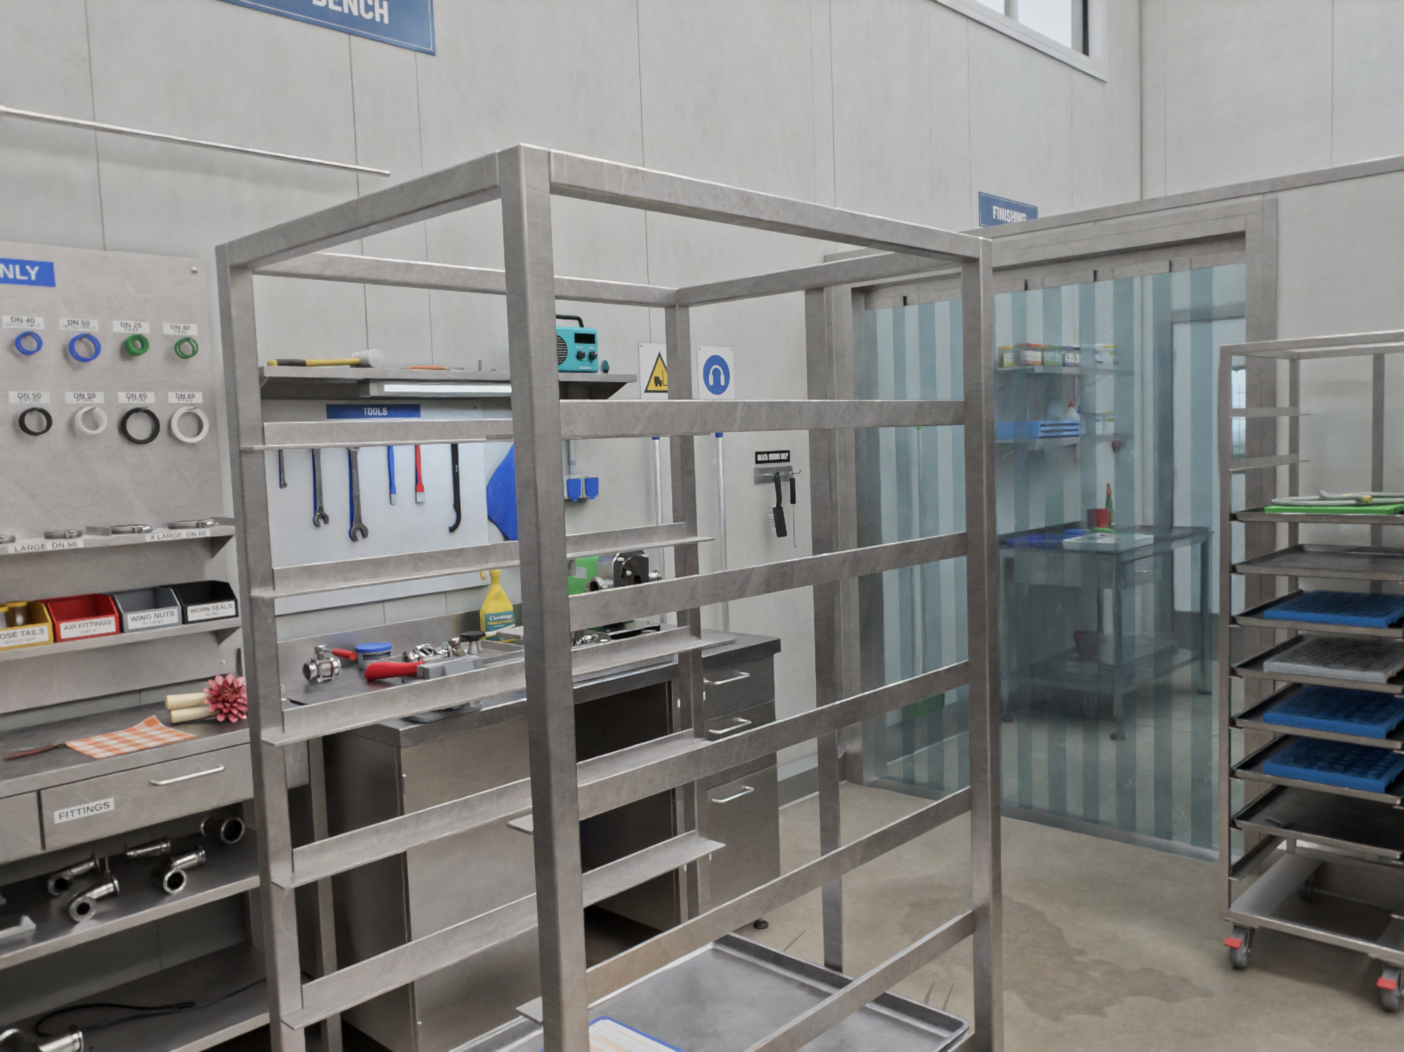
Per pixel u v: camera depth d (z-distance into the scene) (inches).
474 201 31.49
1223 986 117.89
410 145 129.69
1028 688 238.87
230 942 117.14
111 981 108.74
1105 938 129.89
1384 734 112.87
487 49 136.97
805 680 186.26
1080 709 235.00
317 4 120.85
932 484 212.72
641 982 56.54
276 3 117.58
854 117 191.42
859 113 192.42
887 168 198.92
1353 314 134.23
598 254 150.83
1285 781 117.08
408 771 97.64
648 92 156.57
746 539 174.43
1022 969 123.20
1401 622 116.65
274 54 117.71
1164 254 151.74
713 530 168.91
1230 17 260.70
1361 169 132.25
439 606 134.39
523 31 140.79
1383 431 129.22
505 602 135.35
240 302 41.59
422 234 131.18
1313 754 123.98
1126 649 236.57
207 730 97.91
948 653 218.72
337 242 36.87
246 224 116.10
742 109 170.79
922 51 205.86
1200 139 267.50
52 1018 101.02
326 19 121.65
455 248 134.51
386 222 33.93
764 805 132.81
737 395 171.92
